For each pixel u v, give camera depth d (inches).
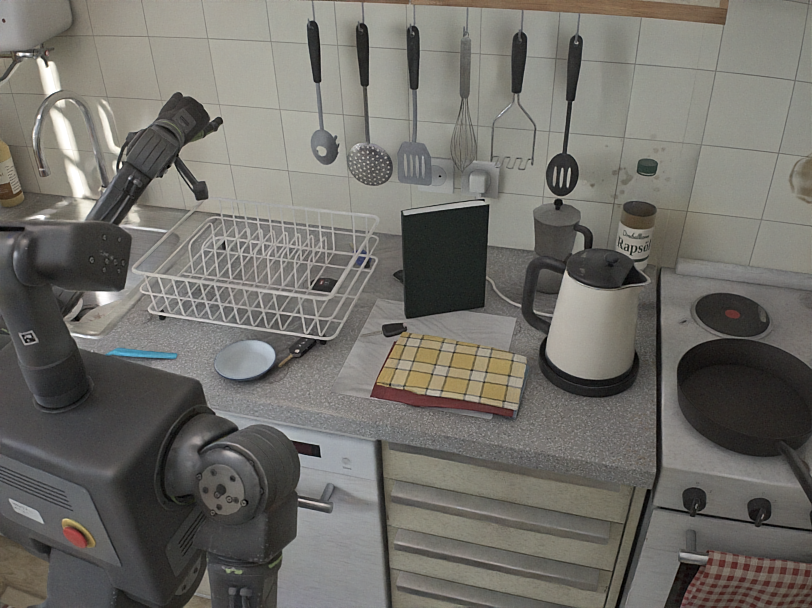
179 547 34.38
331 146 62.52
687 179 58.94
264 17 60.29
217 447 31.40
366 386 52.22
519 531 54.41
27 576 80.16
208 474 31.09
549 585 57.30
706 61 53.34
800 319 57.26
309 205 69.97
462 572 59.26
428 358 53.38
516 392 50.39
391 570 61.71
